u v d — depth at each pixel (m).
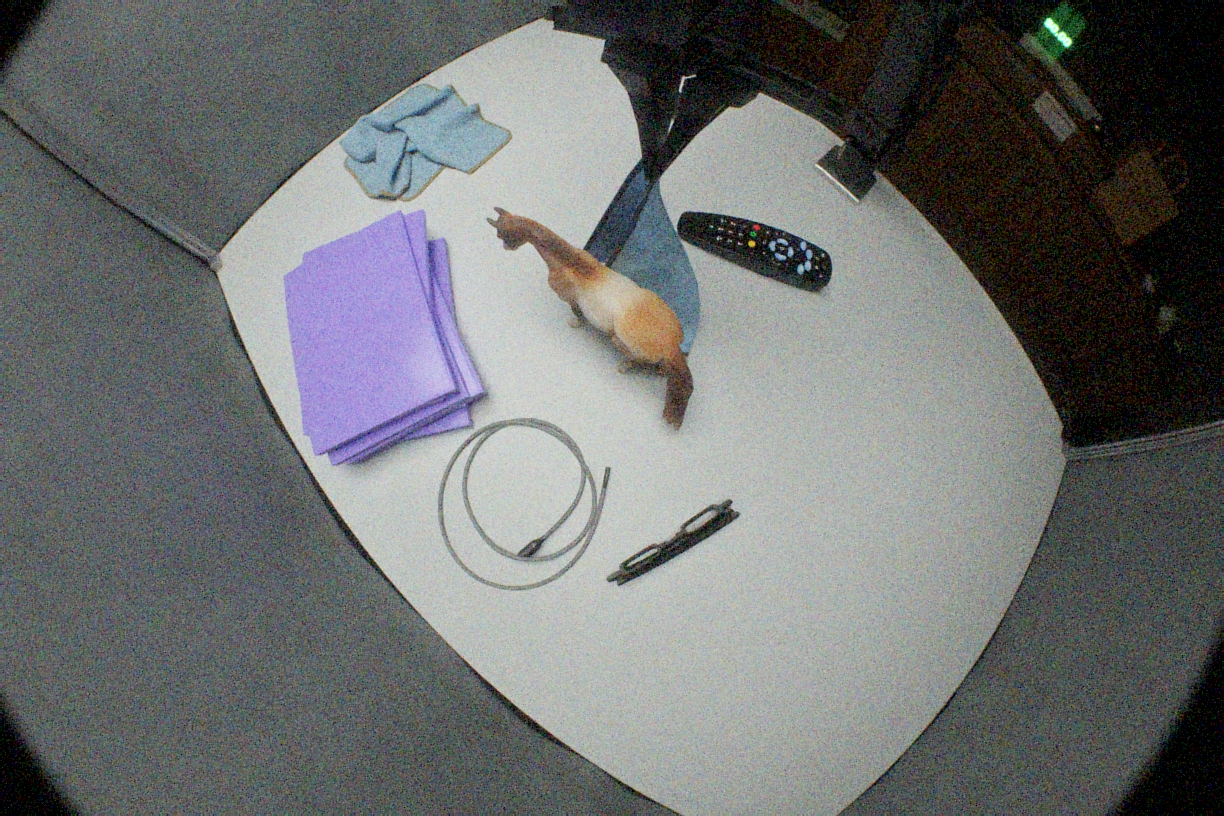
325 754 0.136
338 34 0.347
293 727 0.137
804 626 0.359
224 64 0.249
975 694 0.285
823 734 0.324
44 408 0.084
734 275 0.441
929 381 0.418
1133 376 0.538
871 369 0.420
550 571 0.374
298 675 0.178
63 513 0.076
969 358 0.426
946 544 0.373
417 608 0.362
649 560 0.346
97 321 0.163
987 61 0.520
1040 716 0.154
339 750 0.147
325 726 0.157
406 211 0.458
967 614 0.349
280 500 0.312
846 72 1.013
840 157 0.445
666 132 0.211
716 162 0.477
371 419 0.339
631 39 0.148
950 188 1.003
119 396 0.170
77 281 0.144
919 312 0.438
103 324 0.171
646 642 0.359
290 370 0.414
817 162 0.472
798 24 0.988
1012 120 0.596
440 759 0.206
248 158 0.394
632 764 0.323
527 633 0.360
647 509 0.388
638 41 0.147
